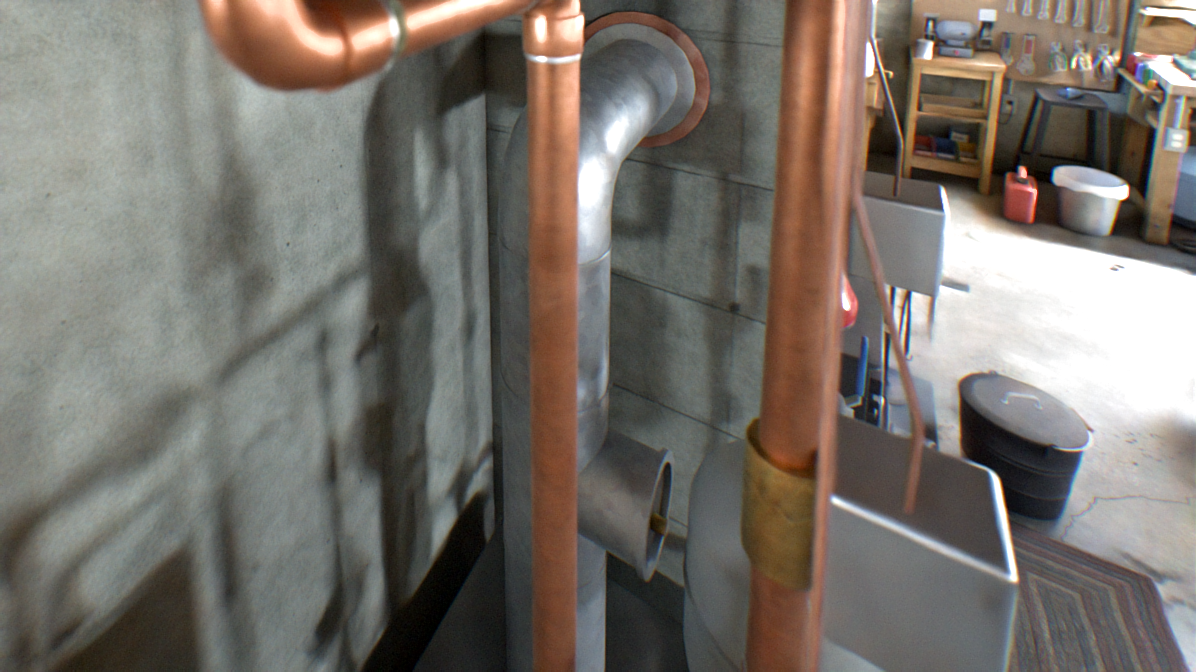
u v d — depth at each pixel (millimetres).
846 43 183
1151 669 1612
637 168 976
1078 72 3908
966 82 4256
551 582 396
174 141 622
